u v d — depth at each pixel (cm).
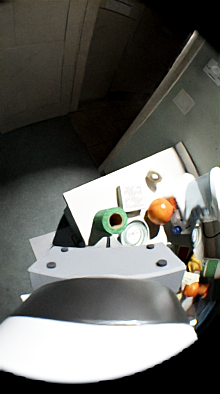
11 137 134.1
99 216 27.2
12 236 107.0
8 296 86.9
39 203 118.7
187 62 15.4
